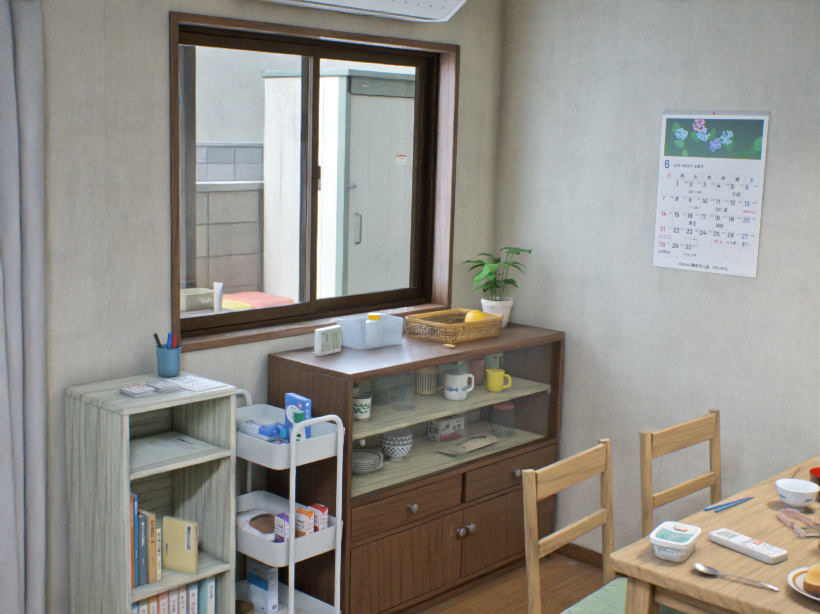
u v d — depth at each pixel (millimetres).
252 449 3064
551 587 3881
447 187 4025
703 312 3673
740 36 3487
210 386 2989
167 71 3070
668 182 3710
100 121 2937
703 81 3589
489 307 4031
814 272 3399
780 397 3516
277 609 3419
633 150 3794
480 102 4088
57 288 2909
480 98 4085
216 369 3337
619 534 3994
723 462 3678
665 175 3715
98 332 3018
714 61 3556
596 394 4002
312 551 3135
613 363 3938
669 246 3732
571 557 4145
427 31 3826
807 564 2330
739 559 2347
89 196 2943
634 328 3863
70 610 3050
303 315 3675
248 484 3451
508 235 4206
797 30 3360
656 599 2342
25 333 2753
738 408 3621
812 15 3324
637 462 3910
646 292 3815
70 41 2843
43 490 2823
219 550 3119
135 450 2999
